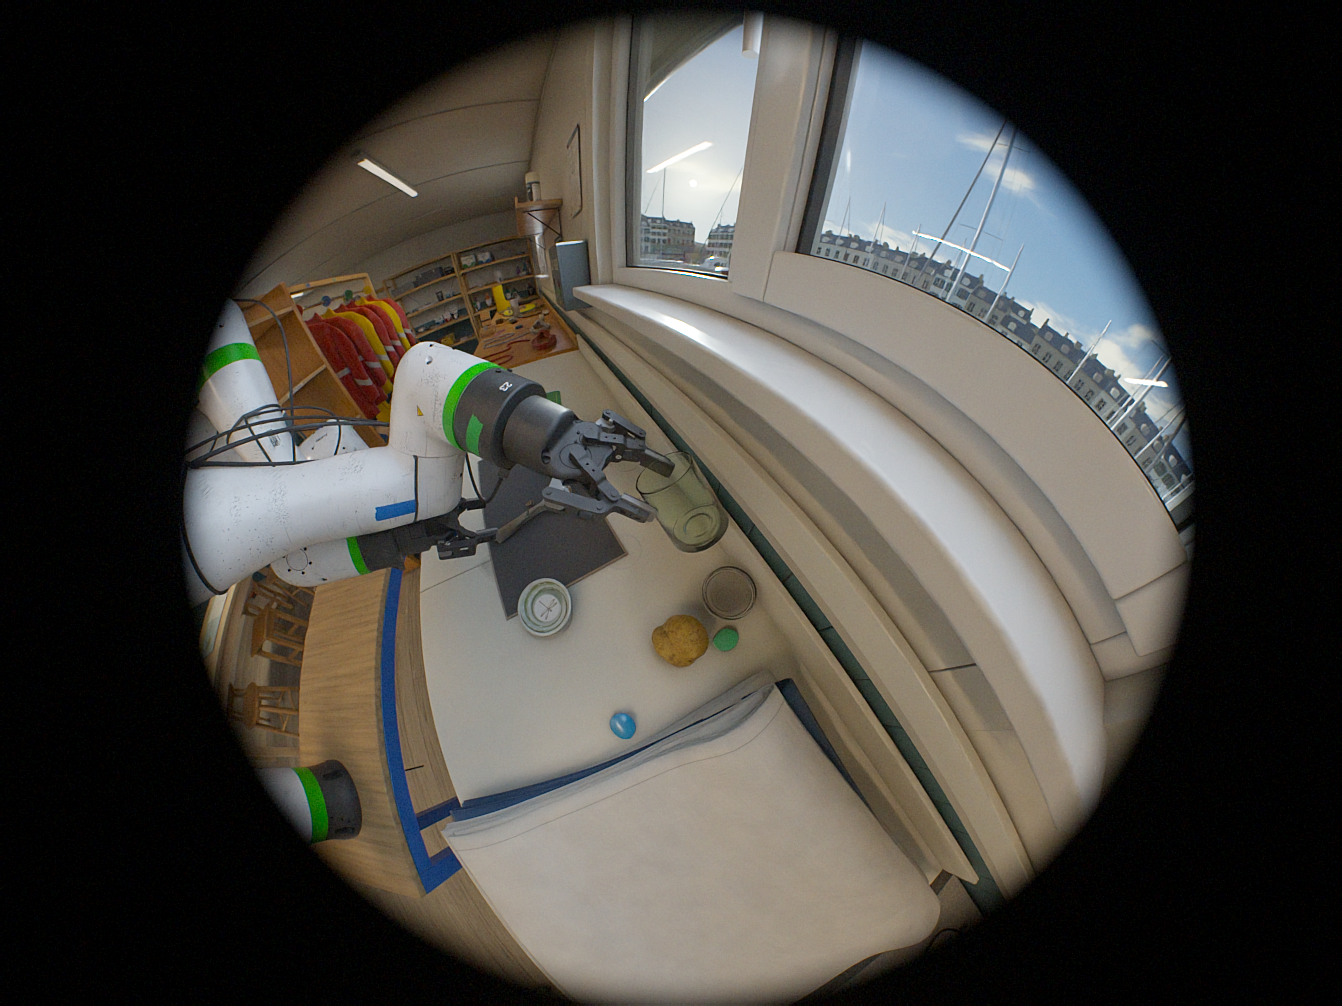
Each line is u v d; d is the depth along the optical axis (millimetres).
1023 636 58
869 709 235
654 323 255
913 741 188
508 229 2023
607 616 373
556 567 408
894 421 159
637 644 352
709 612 391
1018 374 68
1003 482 109
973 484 127
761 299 222
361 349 723
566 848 130
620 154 252
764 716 208
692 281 320
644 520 238
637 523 481
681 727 269
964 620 83
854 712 252
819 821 134
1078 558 57
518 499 487
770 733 197
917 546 104
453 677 269
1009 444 89
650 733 275
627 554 439
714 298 303
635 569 426
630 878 118
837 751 255
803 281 170
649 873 125
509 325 1544
